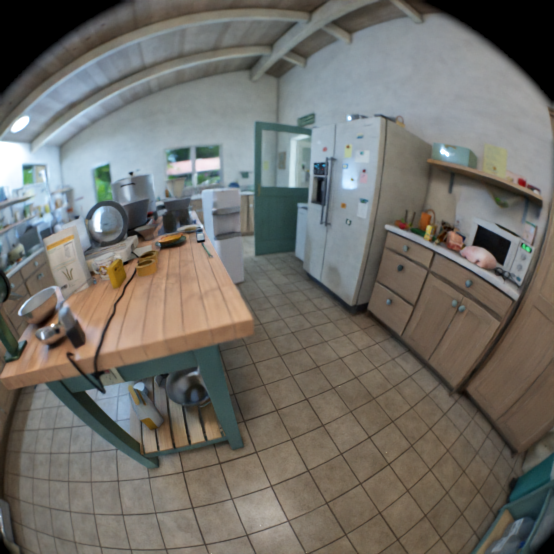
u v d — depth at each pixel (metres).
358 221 1.499
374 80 1.167
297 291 2.315
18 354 0.262
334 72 1.507
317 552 0.532
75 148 1.919
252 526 0.649
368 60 1.001
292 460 0.937
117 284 0.519
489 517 0.367
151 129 2.487
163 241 0.796
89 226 0.634
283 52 1.423
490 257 0.776
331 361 1.506
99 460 0.772
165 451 0.766
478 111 0.522
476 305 0.896
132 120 2.186
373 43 0.736
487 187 0.811
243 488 0.807
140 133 2.441
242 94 2.633
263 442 1.019
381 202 1.330
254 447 0.995
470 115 0.618
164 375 1.028
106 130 2.053
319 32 0.920
